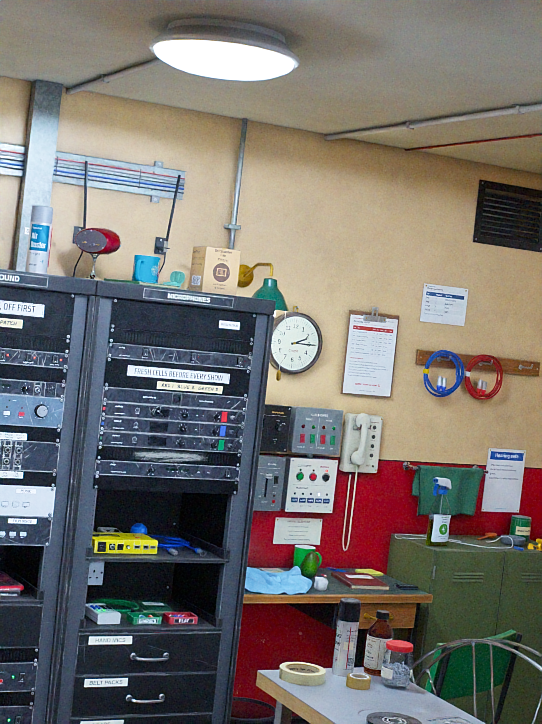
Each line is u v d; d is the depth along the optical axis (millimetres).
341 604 3055
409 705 2870
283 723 3002
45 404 3844
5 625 3844
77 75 4117
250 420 4149
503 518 5351
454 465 5220
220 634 4161
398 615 4663
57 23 3337
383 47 3203
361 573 4875
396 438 5088
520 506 5384
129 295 3919
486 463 5289
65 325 3851
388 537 5110
